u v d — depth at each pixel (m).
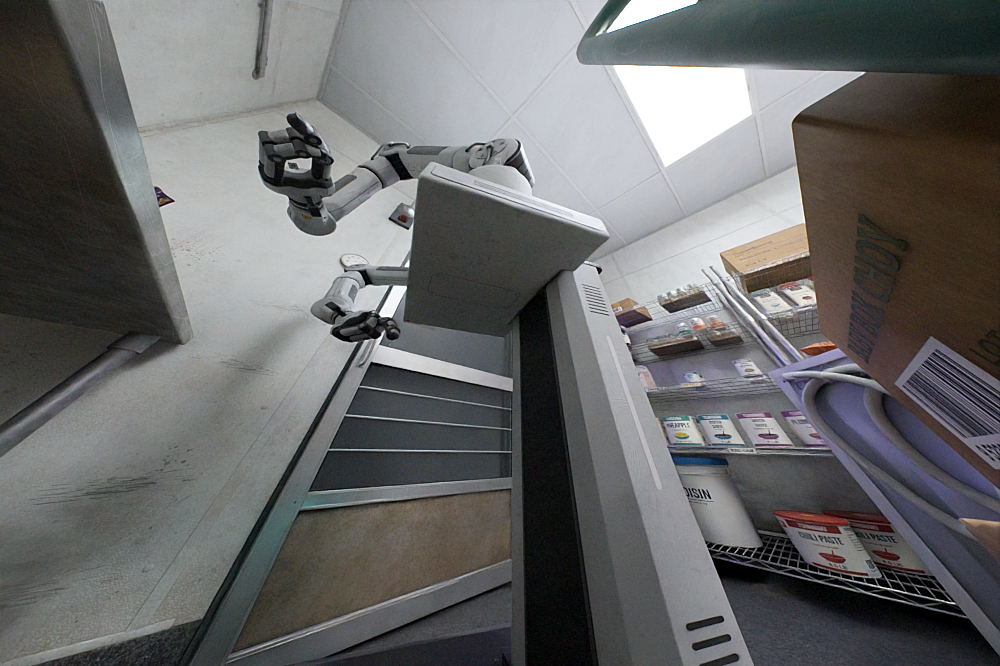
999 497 0.389
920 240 0.075
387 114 1.763
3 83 0.181
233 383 0.724
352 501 0.741
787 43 0.071
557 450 0.334
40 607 0.428
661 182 2.160
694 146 1.893
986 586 0.452
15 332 0.540
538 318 0.526
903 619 0.783
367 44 1.455
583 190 2.244
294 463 0.718
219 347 0.743
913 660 0.625
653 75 1.541
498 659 0.310
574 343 0.383
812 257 0.141
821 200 0.100
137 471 0.553
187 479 0.590
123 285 0.419
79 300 0.469
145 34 0.732
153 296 0.449
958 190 0.057
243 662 0.505
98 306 0.489
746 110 1.687
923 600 0.866
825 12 0.061
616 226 2.597
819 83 1.559
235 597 0.536
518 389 0.512
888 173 0.069
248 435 0.691
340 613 0.626
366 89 1.640
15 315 0.536
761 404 1.402
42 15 0.151
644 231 2.647
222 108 1.116
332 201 0.594
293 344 0.873
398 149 0.652
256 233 0.981
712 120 1.742
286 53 1.216
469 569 0.861
